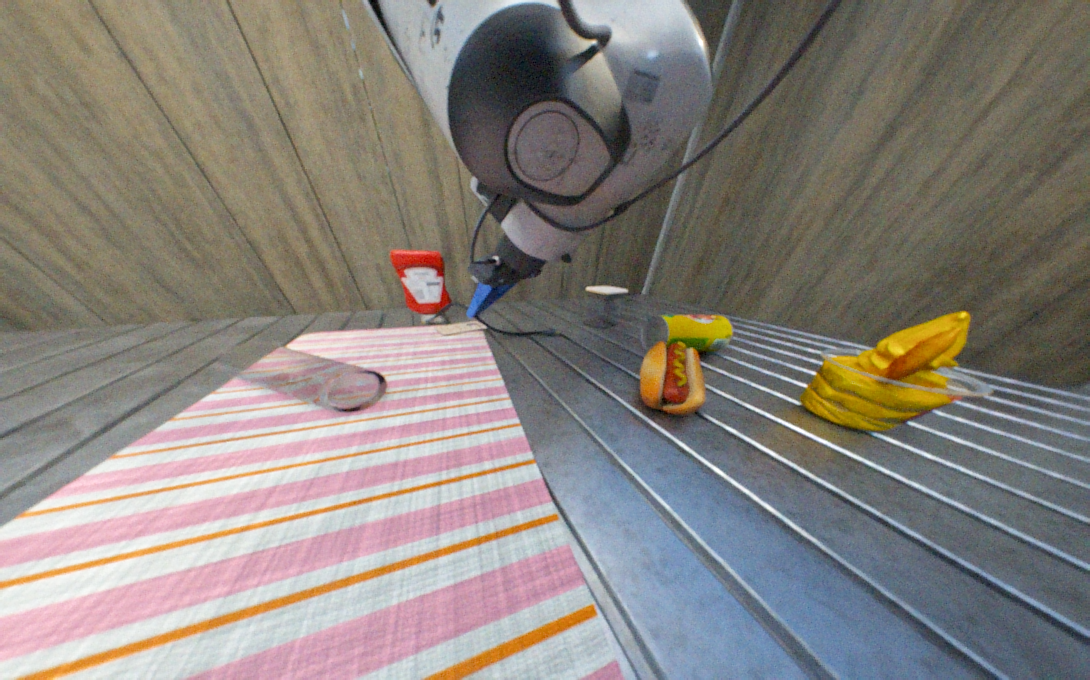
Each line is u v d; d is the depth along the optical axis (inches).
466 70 4.22
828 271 23.61
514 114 4.62
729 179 28.56
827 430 9.10
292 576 4.61
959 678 3.78
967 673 3.83
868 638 4.15
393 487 6.35
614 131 5.54
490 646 3.89
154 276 19.56
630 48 4.83
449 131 5.20
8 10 12.34
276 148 18.10
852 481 7.06
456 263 27.83
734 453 7.90
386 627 4.04
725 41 25.24
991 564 5.23
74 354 12.68
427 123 20.51
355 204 21.66
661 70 5.26
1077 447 8.69
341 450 7.40
